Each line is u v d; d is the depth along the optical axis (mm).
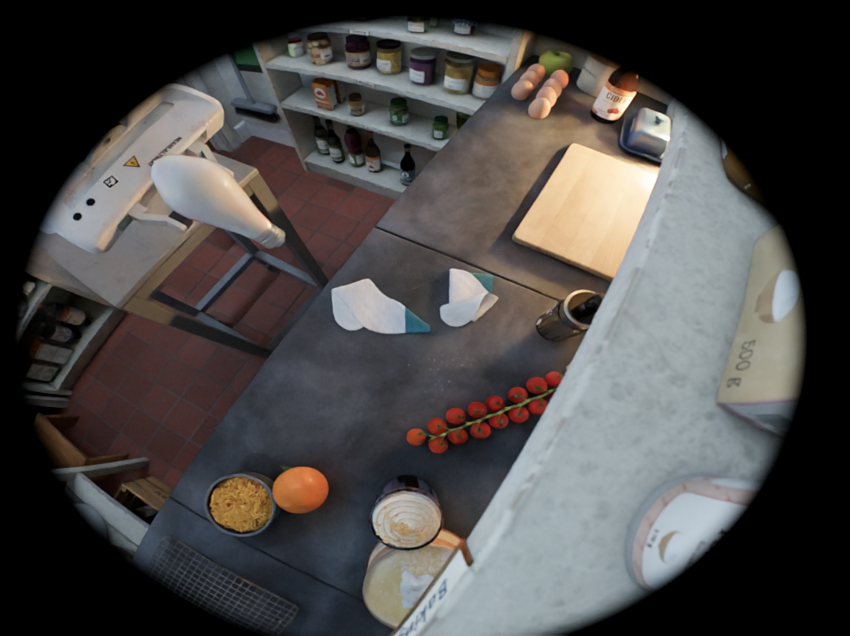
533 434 139
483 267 598
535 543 110
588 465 117
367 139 1496
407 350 556
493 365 549
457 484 499
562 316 466
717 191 153
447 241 613
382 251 607
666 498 106
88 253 586
